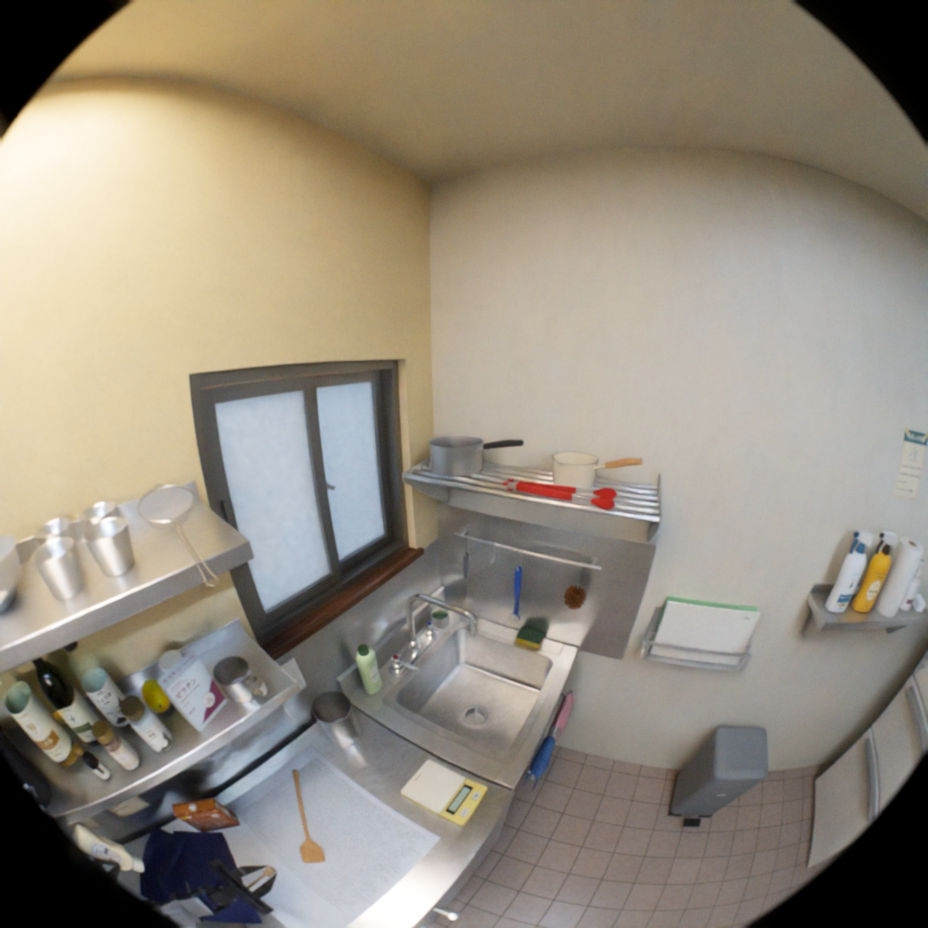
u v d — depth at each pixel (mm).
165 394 432
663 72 301
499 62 379
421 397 1098
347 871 289
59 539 197
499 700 1059
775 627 672
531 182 804
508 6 214
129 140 198
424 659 1041
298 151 529
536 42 306
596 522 952
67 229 179
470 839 415
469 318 1017
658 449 818
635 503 737
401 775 599
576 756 1151
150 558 299
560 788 984
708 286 650
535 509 1047
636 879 390
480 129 643
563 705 933
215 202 418
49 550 179
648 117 476
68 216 169
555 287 862
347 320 786
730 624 723
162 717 295
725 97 291
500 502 1107
